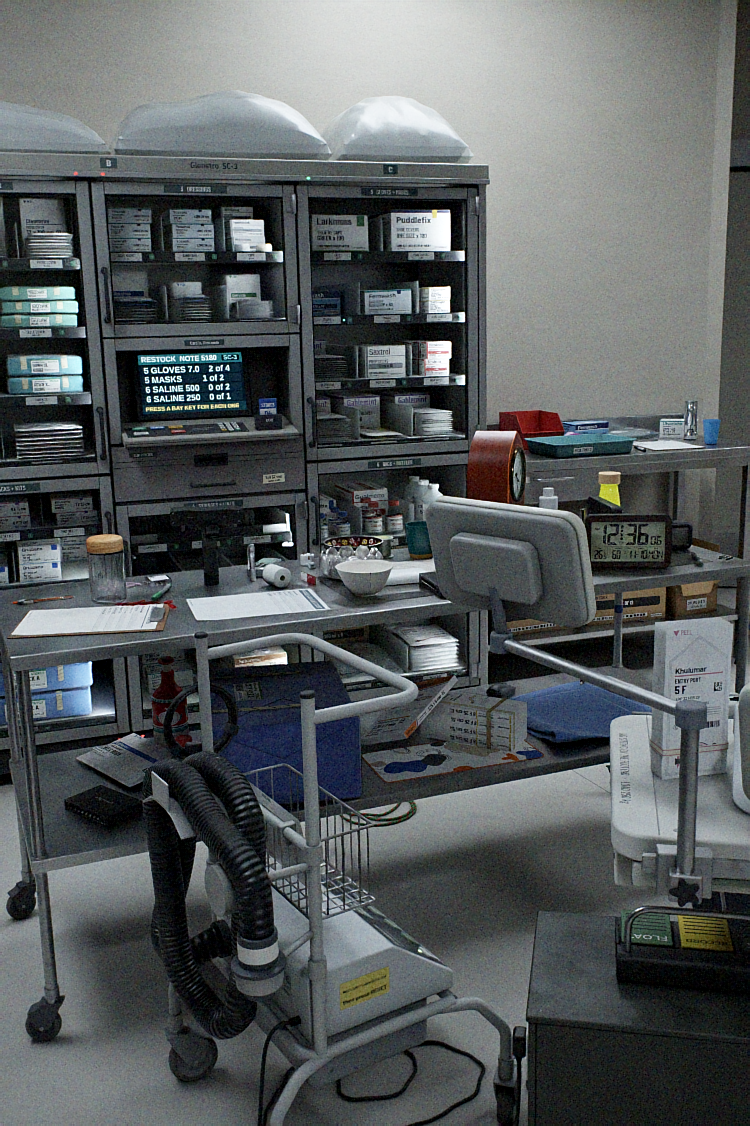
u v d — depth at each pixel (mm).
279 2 4241
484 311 3965
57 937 2830
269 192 3643
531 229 4750
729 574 2854
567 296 4865
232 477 3787
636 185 4868
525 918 2868
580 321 4909
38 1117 2195
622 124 4791
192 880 3100
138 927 2867
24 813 2547
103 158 3447
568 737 2853
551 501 2980
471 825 3394
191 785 1857
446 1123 2152
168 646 2334
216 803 1840
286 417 3973
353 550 2904
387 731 2836
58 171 3410
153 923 2157
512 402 4879
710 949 1839
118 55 4095
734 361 5931
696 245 5021
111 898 3014
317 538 3881
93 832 2444
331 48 4336
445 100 4521
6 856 3266
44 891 2345
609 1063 1743
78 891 3055
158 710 2855
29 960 2732
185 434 3664
